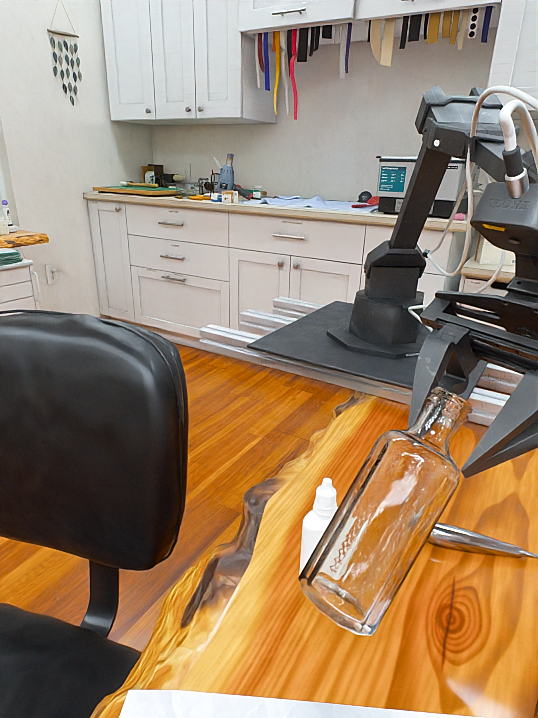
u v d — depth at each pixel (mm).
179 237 2742
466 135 523
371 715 329
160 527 623
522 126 2271
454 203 2032
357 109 2623
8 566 1402
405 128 2531
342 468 597
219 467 1883
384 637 384
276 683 348
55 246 2913
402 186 2080
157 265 2898
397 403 765
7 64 2450
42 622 733
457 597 422
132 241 2939
